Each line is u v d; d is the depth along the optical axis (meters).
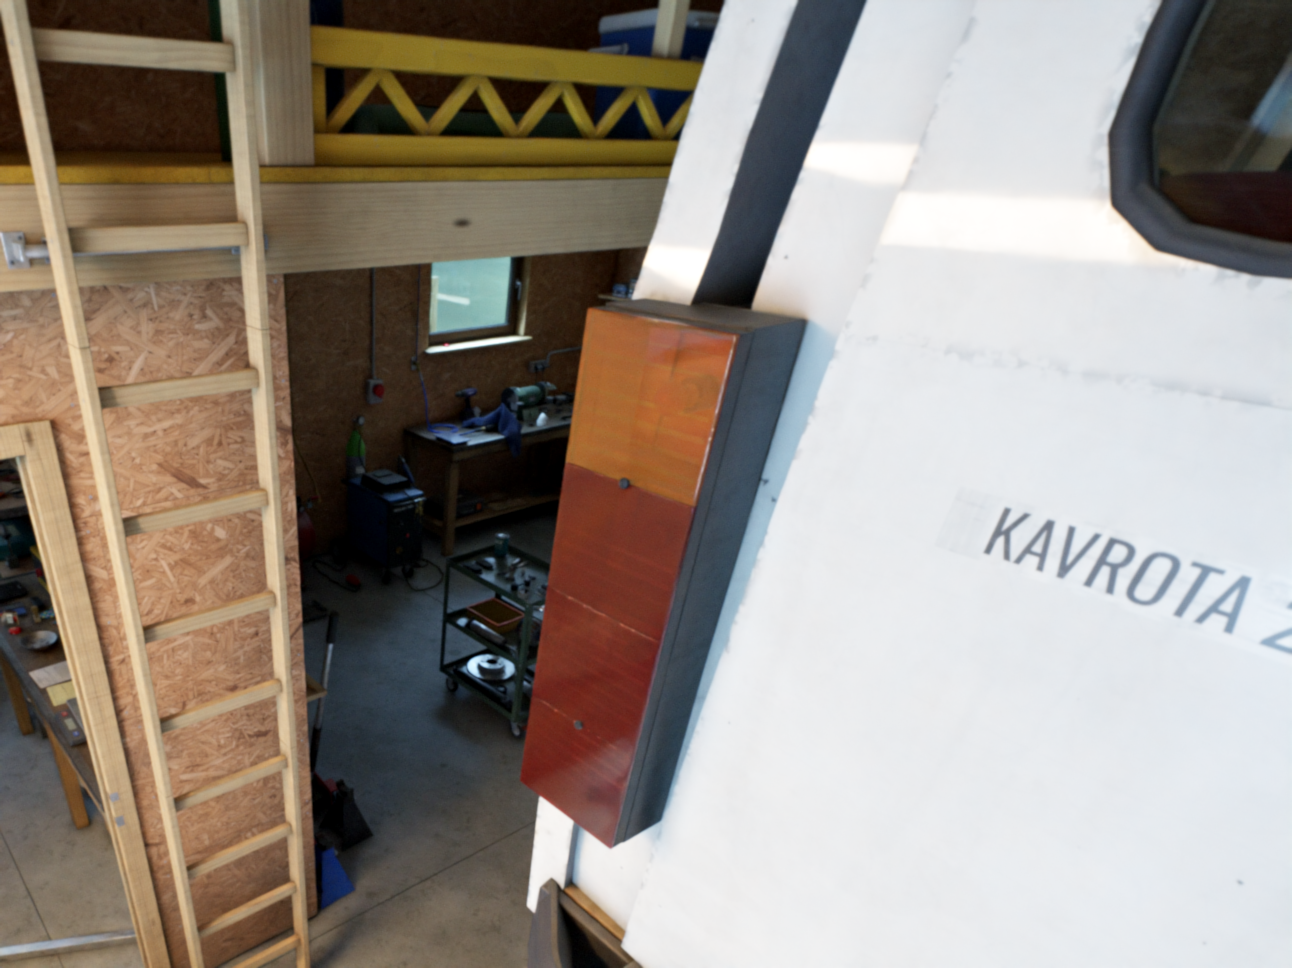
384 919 3.381
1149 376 0.370
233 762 2.696
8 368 1.768
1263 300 0.337
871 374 0.468
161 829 2.654
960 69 0.405
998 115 0.396
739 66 0.504
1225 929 0.406
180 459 2.089
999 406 0.421
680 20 2.210
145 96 4.321
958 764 0.489
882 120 0.458
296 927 2.940
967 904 0.511
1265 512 0.351
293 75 1.683
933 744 0.498
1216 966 0.413
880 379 0.465
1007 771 0.467
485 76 1.971
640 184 2.329
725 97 0.514
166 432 2.034
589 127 2.208
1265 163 1.149
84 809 3.772
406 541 5.816
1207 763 0.392
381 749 4.346
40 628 3.651
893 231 0.443
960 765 0.488
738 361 0.492
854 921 0.583
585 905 0.890
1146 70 0.349
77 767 2.843
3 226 1.513
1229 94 3.830
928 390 0.446
